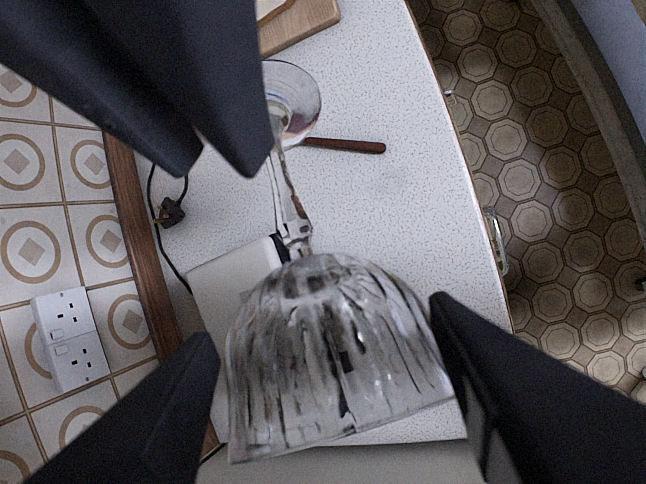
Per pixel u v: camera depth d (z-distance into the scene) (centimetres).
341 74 49.6
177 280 67.5
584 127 108.5
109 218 62.7
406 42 45.3
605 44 77.5
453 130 44.7
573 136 110.5
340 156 51.0
